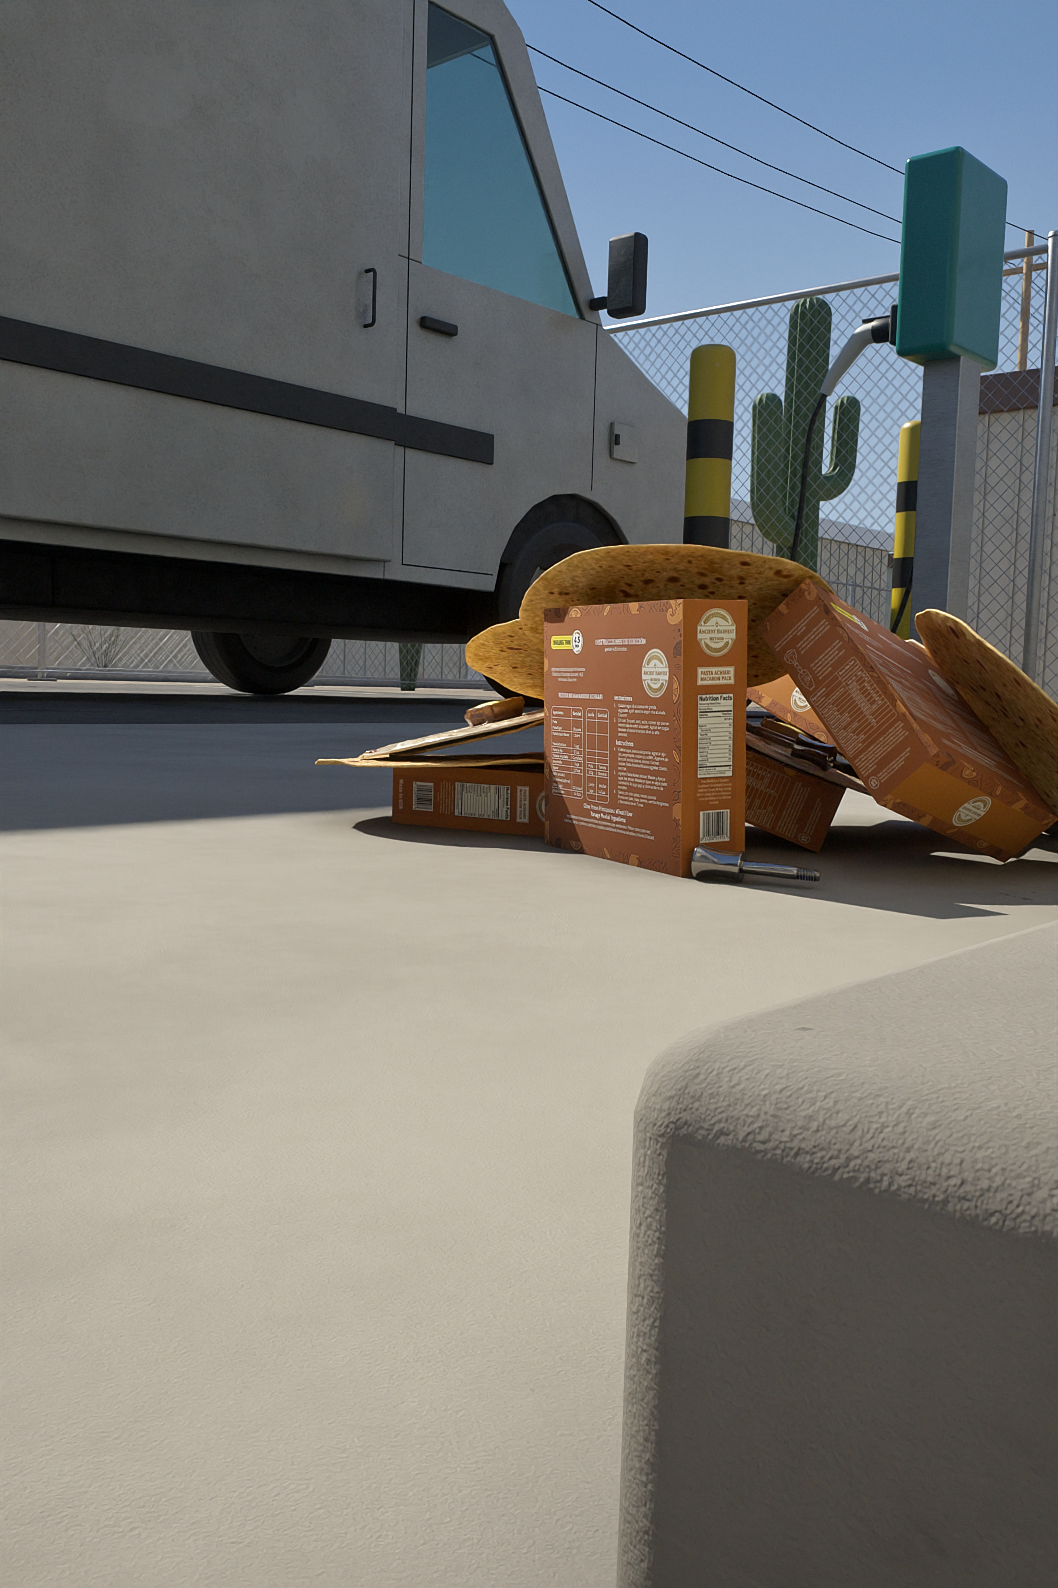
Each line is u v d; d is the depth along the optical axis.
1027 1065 0.103
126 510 3.533
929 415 3.408
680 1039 0.114
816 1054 0.106
